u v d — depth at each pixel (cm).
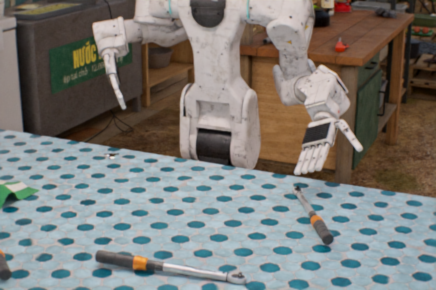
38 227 153.3
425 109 519.1
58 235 149.7
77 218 158.1
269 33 194.1
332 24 375.9
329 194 171.8
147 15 207.3
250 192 173.1
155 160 194.4
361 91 314.1
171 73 553.6
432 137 455.7
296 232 151.9
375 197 169.9
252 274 134.5
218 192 173.0
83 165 190.4
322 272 135.1
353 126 312.8
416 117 499.0
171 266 133.5
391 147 436.6
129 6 475.7
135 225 155.0
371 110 342.8
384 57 561.6
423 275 133.2
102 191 173.2
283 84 209.1
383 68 586.3
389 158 417.5
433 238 148.3
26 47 389.5
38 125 402.9
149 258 140.5
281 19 189.9
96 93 453.5
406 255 141.2
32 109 401.2
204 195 171.2
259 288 129.5
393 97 430.5
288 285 130.5
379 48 325.8
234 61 205.5
